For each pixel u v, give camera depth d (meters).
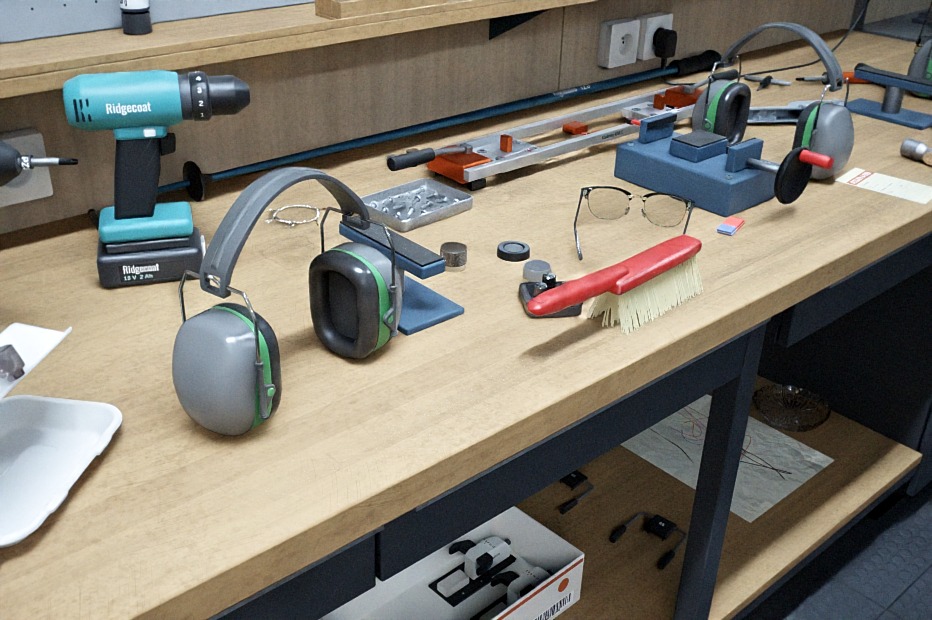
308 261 1.155
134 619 0.662
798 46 2.209
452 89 1.615
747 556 1.708
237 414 0.803
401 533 0.922
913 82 1.678
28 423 0.847
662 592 1.626
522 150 1.446
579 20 1.757
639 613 1.583
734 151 1.291
